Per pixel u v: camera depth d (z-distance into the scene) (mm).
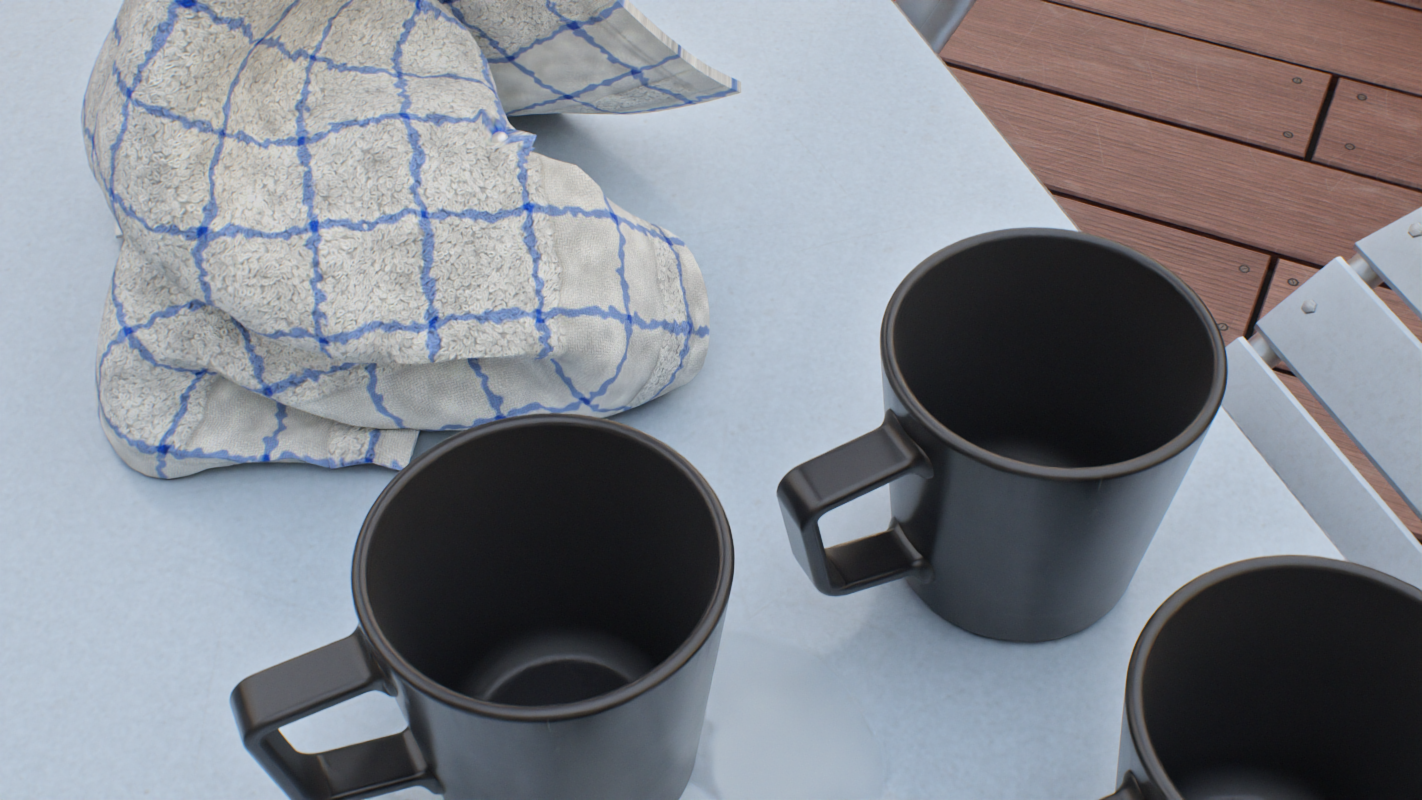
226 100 510
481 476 472
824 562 492
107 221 641
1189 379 500
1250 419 919
